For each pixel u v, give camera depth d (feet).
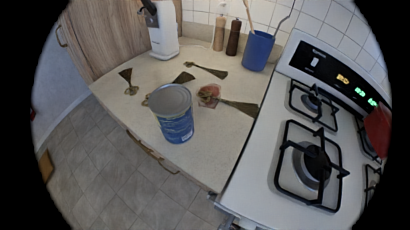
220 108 1.113
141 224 2.340
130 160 3.411
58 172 2.453
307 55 1.290
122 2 1.032
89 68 1.127
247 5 1.191
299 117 1.145
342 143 0.964
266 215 0.605
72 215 1.773
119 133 3.945
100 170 3.019
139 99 1.106
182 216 2.643
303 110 1.214
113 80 1.274
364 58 0.912
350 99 1.228
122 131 4.012
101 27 1.004
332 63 1.146
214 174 0.748
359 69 0.931
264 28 1.554
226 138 0.923
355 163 0.804
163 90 0.689
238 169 0.791
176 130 0.696
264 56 1.408
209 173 0.750
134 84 1.243
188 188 3.125
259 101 1.220
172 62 1.584
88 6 0.703
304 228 0.521
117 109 1.006
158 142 0.853
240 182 0.736
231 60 1.745
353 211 0.497
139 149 3.681
